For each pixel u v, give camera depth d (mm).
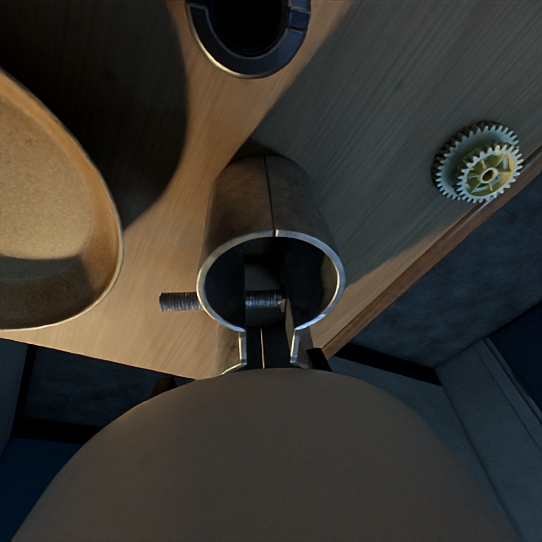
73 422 1824
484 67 133
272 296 166
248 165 143
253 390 52
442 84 136
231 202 125
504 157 144
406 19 121
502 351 1492
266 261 193
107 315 212
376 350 1576
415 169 161
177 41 120
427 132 149
